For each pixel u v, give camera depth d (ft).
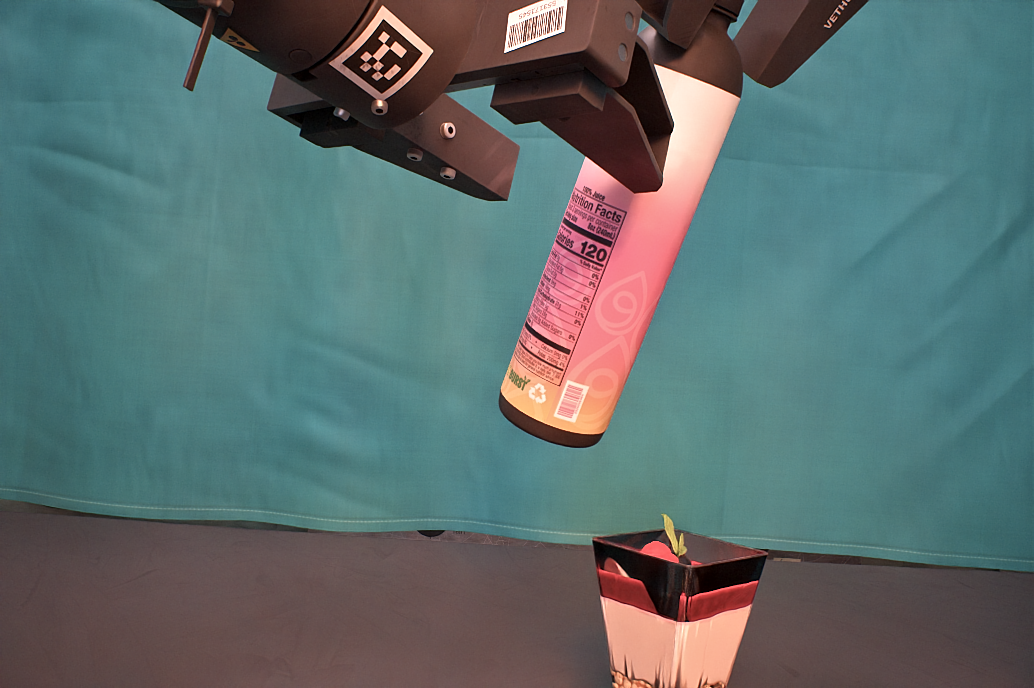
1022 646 1.556
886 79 2.230
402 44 0.850
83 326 2.098
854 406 2.248
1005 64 2.207
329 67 0.844
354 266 2.118
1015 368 2.204
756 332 2.260
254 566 1.742
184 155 2.105
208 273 2.121
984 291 2.204
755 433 2.265
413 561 1.882
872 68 2.229
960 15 2.205
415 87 0.889
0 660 1.159
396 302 2.152
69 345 2.109
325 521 2.115
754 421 2.264
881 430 2.243
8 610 1.358
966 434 2.204
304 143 2.132
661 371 2.207
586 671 1.302
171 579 1.606
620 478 2.187
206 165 2.117
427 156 1.154
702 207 2.224
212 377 2.127
